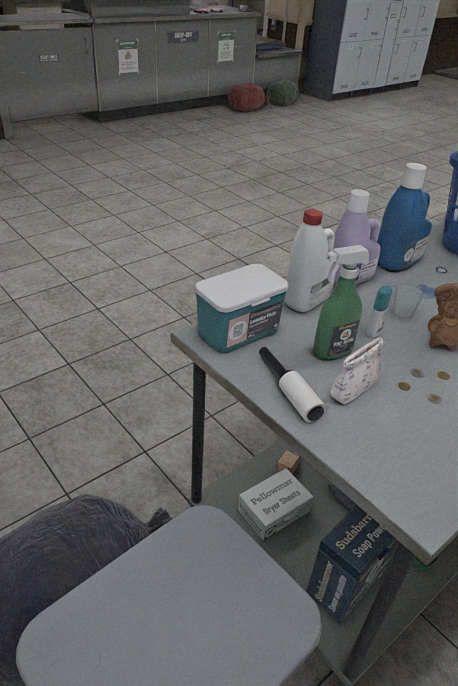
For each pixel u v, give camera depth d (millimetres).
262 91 5991
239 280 1163
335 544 1228
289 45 6671
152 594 977
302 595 990
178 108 5912
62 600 960
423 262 1551
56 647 897
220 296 1108
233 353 1168
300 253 1214
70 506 1514
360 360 1017
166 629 930
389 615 1345
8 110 4791
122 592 977
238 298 1105
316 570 1300
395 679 1451
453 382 1129
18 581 1300
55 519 1450
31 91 4834
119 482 1919
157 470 1970
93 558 1372
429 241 1664
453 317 1166
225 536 1079
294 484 1565
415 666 1480
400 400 1075
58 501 1842
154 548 1050
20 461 1970
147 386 2329
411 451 968
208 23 5613
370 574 1282
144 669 878
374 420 1026
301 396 1007
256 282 1160
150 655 895
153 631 926
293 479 1580
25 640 903
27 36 4589
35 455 1996
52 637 909
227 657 899
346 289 1067
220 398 2293
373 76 6881
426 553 811
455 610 1612
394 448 972
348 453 956
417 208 1388
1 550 1385
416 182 1355
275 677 878
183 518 1107
